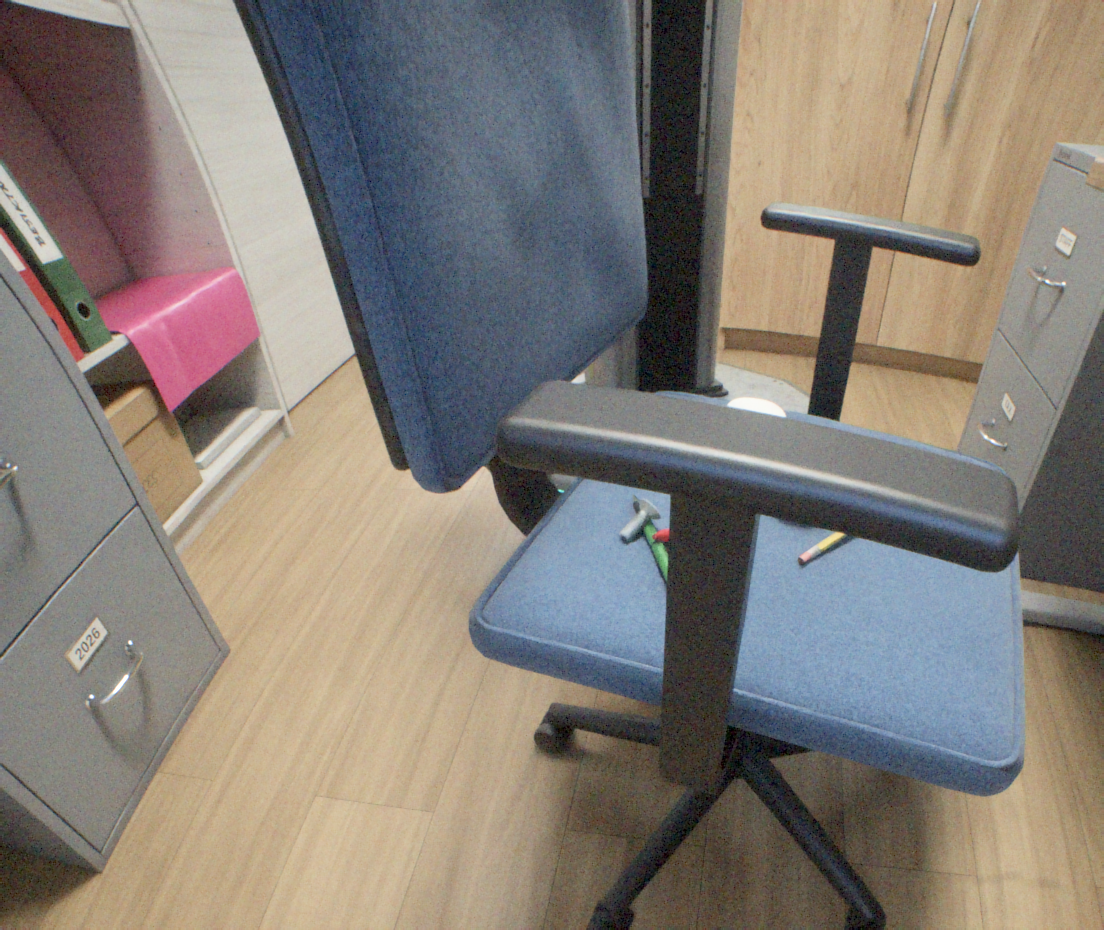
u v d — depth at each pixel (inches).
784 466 10.04
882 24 46.86
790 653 19.25
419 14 10.72
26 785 28.64
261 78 50.44
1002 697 18.44
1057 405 39.52
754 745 33.37
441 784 38.46
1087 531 45.73
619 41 17.31
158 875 34.60
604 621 19.95
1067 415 39.03
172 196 44.55
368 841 36.22
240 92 48.69
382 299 13.11
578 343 21.28
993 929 33.29
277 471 59.87
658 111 29.42
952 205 56.75
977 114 50.32
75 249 44.56
